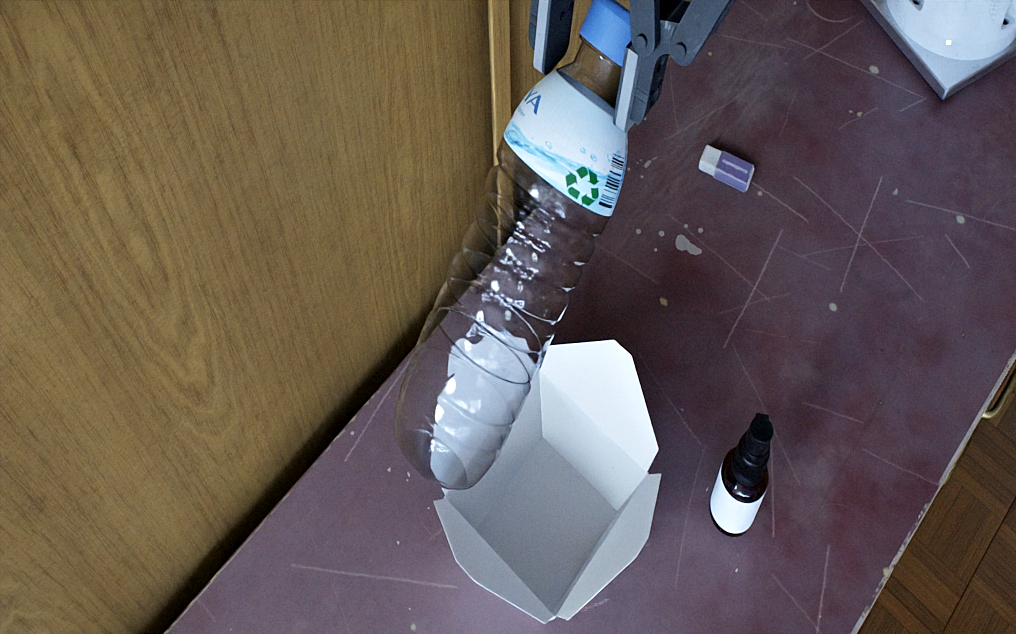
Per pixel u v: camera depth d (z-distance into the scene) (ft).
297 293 2.374
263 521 2.641
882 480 2.659
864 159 3.152
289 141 2.074
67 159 1.643
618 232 3.044
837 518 2.613
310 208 2.249
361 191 2.383
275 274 2.264
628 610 2.512
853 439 2.715
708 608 2.511
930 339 2.852
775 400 2.773
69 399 1.924
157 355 2.069
